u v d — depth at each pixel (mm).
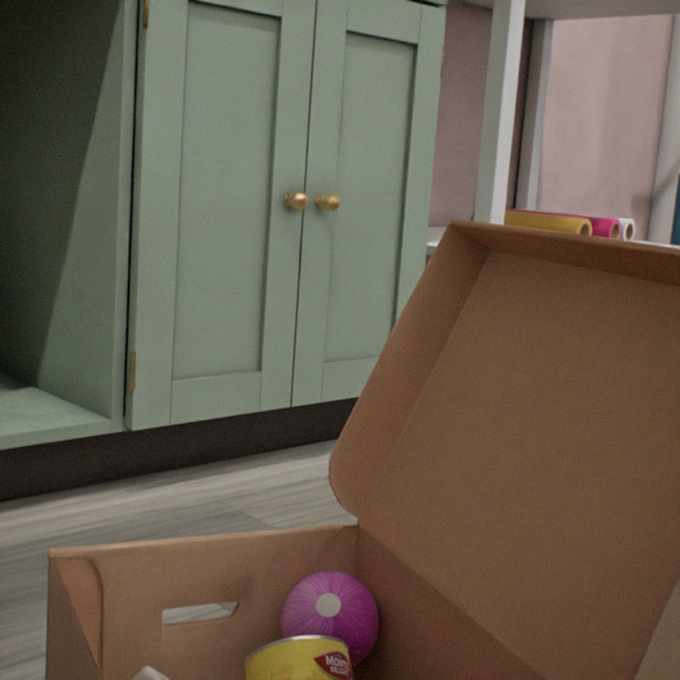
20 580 1090
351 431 820
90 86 1324
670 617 491
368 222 1597
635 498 593
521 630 623
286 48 1415
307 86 1453
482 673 655
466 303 831
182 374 1397
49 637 729
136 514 1311
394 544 770
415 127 1622
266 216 1452
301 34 1429
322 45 1459
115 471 1433
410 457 802
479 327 799
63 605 671
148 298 1328
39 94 1422
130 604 753
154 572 756
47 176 1421
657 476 587
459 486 735
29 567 1125
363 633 752
